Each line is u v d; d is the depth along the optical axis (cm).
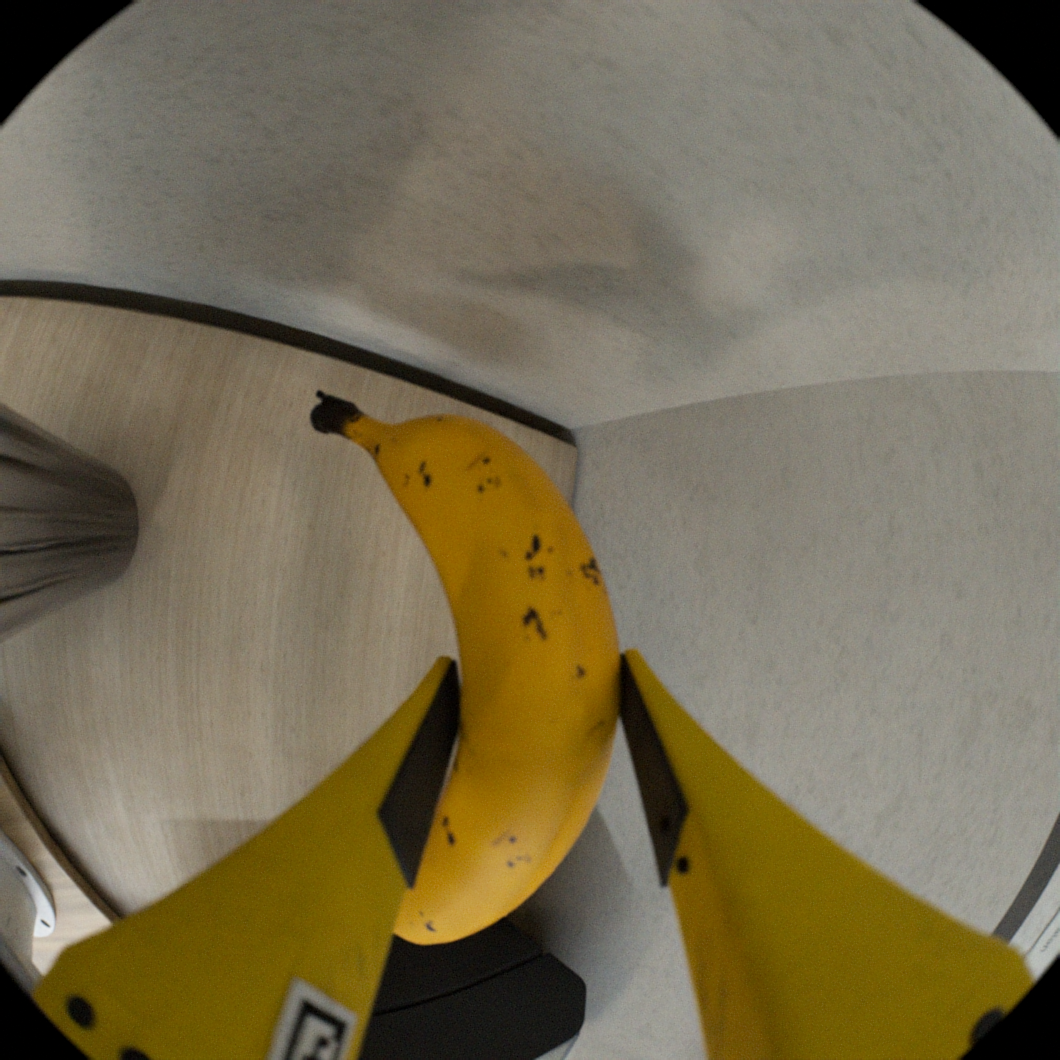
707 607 23.4
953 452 12.6
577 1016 13.8
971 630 11.2
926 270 7.9
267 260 14.2
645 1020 16.8
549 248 13.9
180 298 15.9
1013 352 8.0
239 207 10.3
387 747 5.9
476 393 30.2
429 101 6.9
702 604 23.7
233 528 18.2
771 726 18.8
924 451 13.9
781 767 17.7
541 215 12.0
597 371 24.2
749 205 9.2
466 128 8.1
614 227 12.1
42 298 8.4
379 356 25.0
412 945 19.0
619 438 30.9
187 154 6.4
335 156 8.8
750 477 22.2
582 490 33.2
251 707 18.7
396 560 24.2
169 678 15.8
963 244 5.6
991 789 7.9
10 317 6.9
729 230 10.7
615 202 10.8
